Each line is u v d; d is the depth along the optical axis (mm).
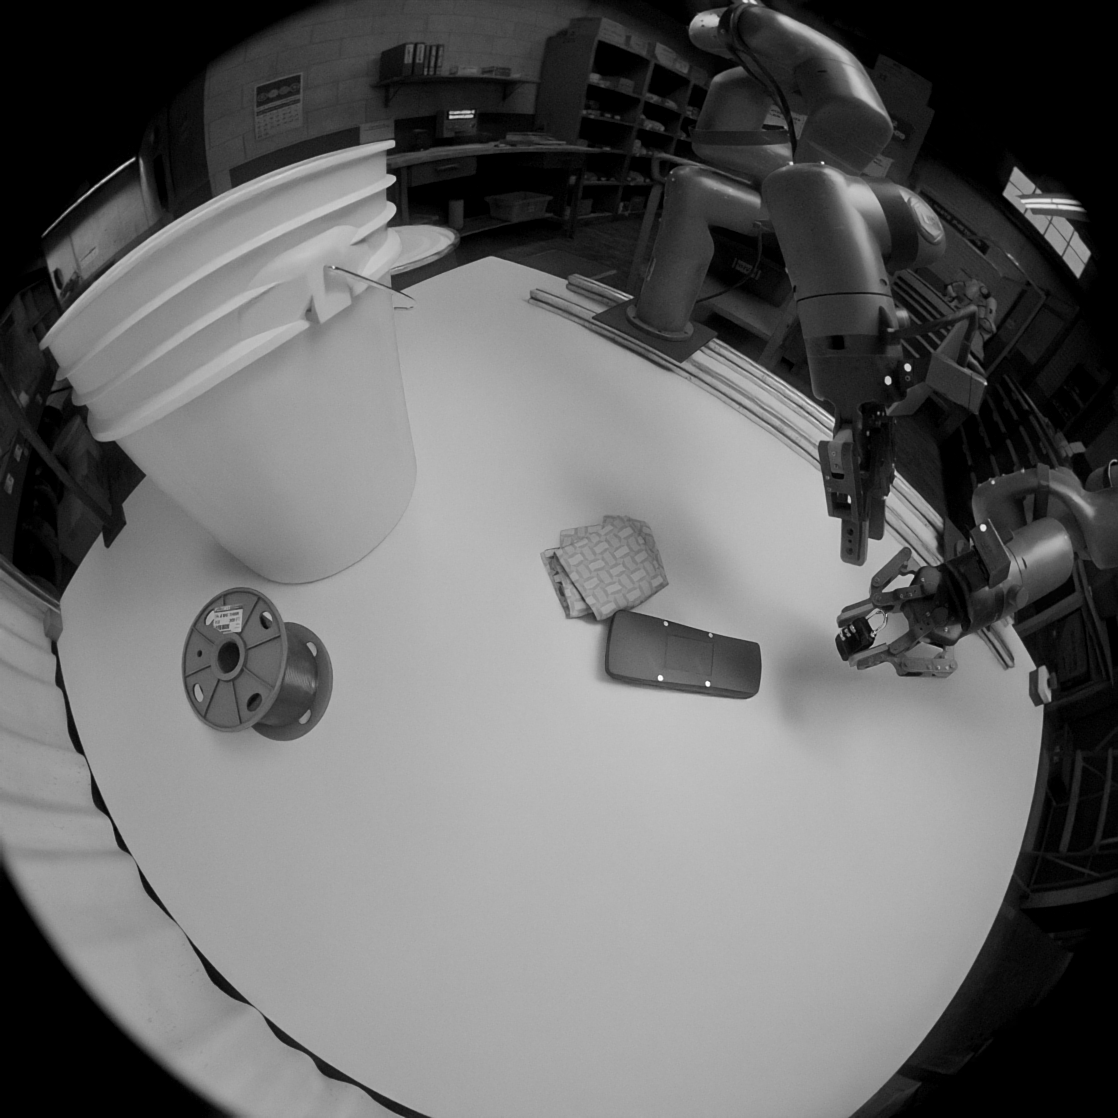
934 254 124
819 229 142
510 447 481
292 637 308
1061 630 1460
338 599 371
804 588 455
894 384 177
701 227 399
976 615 221
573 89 1300
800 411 611
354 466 292
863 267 143
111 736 234
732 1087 152
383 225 180
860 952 250
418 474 447
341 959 215
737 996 235
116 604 304
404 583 389
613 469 487
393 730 329
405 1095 122
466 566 407
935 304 1302
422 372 528
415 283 694
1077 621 1270
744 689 367
